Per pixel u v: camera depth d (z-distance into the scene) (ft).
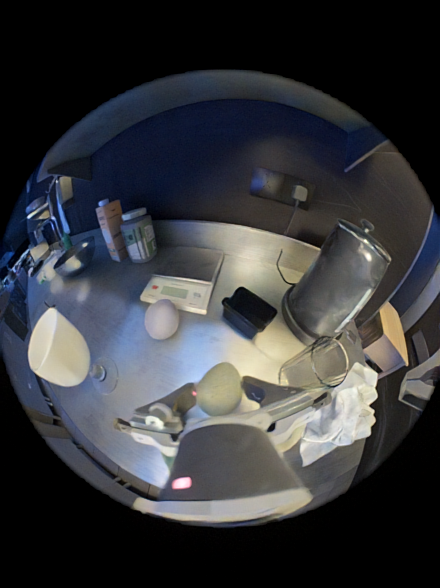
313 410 0.181
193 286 0.903
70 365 0.194
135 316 0.774
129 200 1.067
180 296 0.854
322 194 0.701
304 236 1.067
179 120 0.350
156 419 0.172
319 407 0.199
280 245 1.146
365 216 0.609
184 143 0.584
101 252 1.397
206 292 0.886
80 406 0.259
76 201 0.907
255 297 0.779
